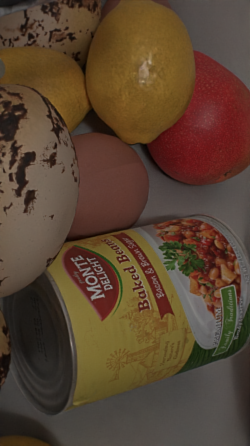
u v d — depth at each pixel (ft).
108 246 1.190
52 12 1.527
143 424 1.299
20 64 1.428
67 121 1.468
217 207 1.667
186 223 1.288
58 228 1.022
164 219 1.596
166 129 1.461
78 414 1.269
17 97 0.977
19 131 0.958
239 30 1.768
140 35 1.355
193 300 1.190
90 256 1.160
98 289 1.121
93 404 1.290
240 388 1.412
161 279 1.173
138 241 1.214
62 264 1.133
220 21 1.759
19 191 0.958
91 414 1.278
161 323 1.160
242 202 1.701
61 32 1.543
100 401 1.298
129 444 1.268
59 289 1.097
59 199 1.003
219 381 1.405
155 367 1.187
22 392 1.251
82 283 1.117
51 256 1.052
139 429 1.291
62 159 0.999
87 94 1.477
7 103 0.966
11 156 0.951
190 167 1.543
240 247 1.265
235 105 1.515
